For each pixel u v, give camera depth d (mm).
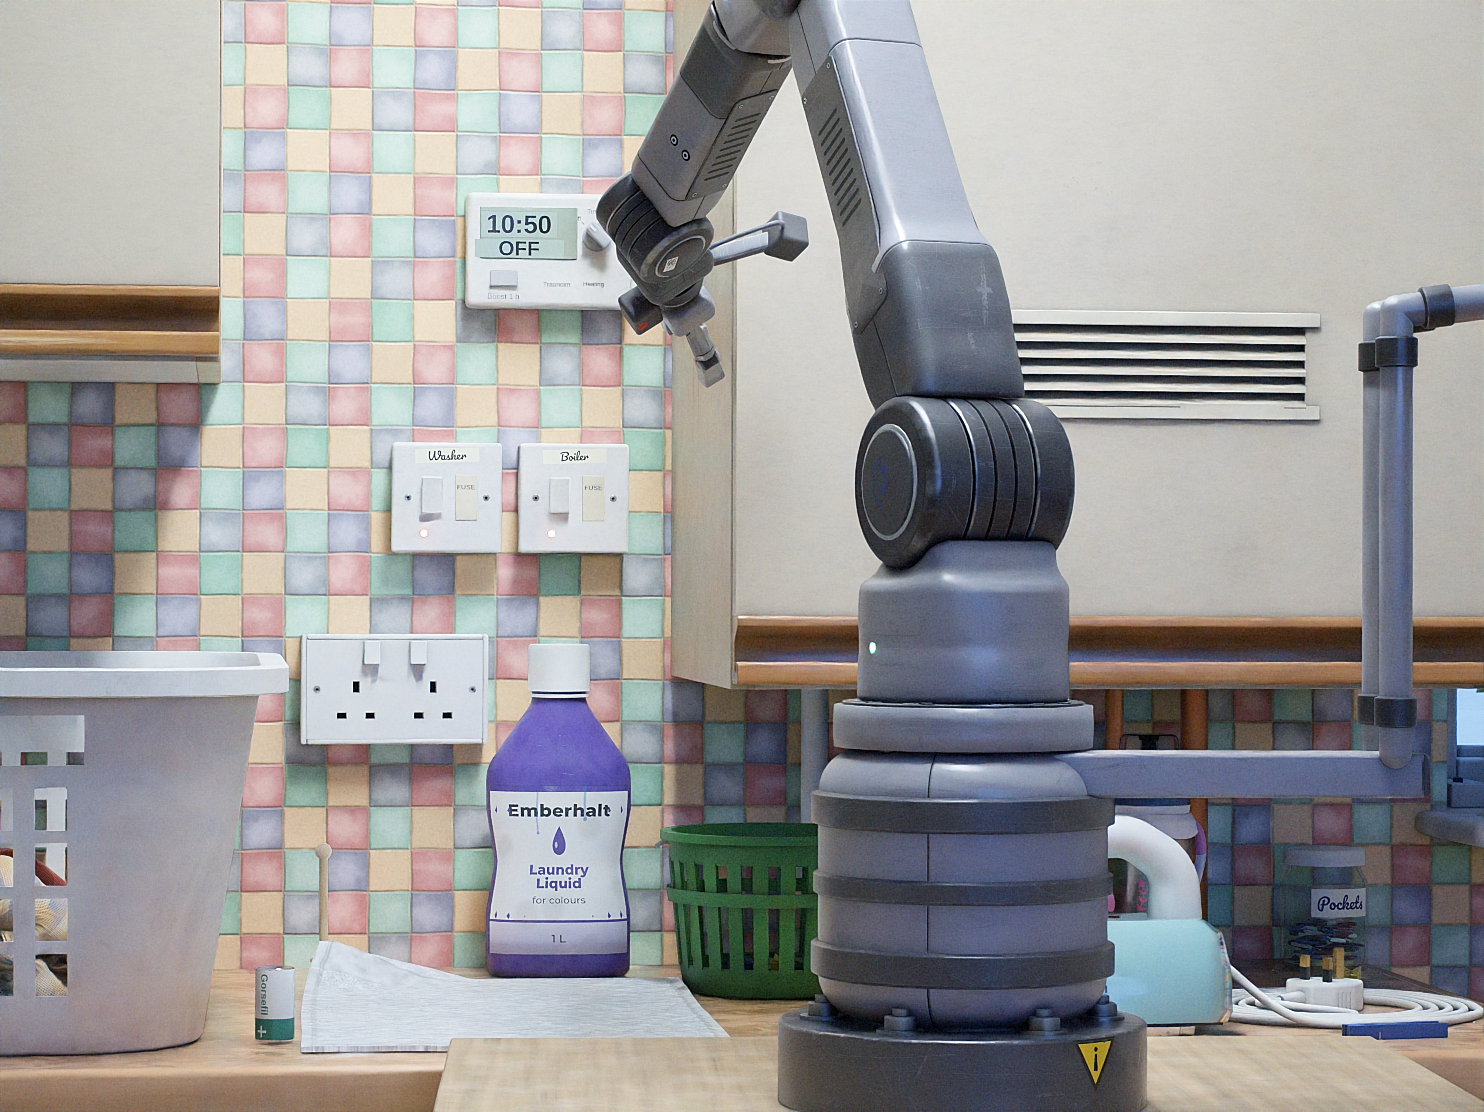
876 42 2191
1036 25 2683
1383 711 2053
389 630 2997
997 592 2048
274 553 2985
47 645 2962
